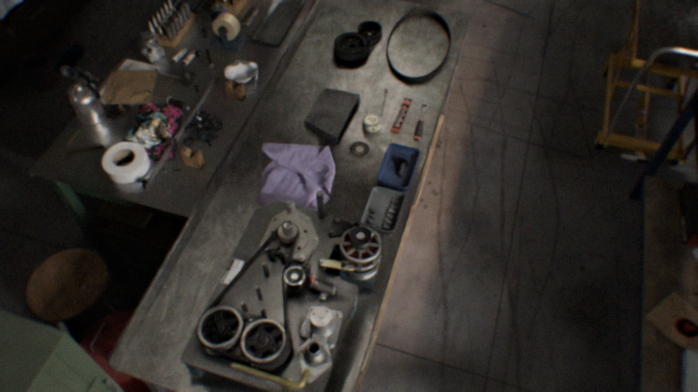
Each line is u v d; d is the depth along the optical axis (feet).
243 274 5.508
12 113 11.535
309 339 5.132
